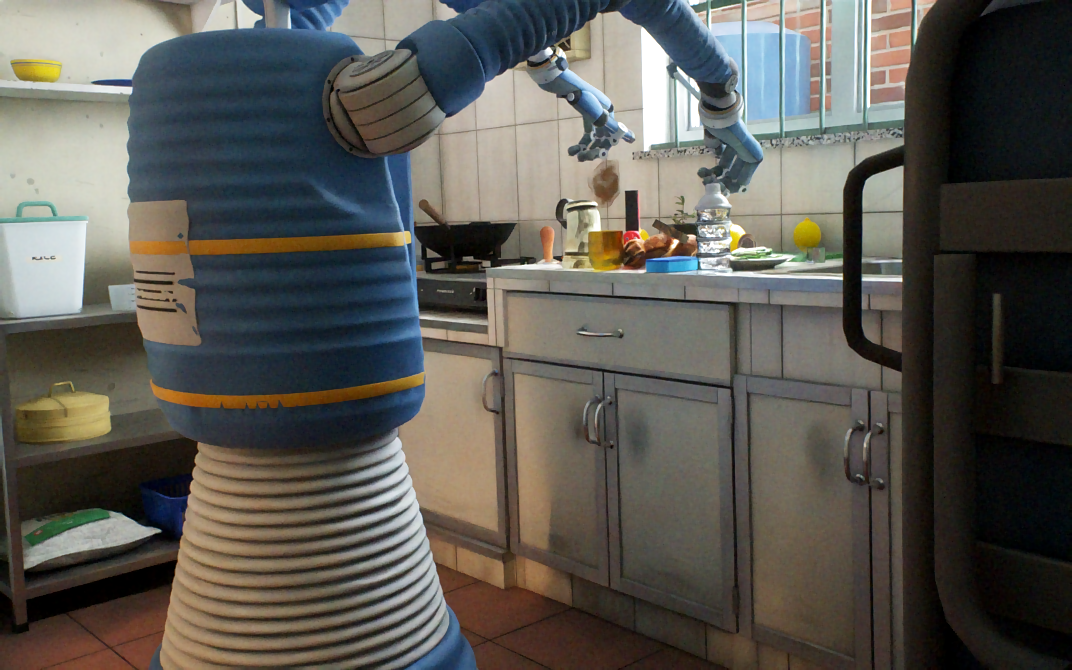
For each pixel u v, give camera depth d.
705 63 1.912
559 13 1.576
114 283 2.924
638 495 2.250
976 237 0.607
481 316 2.766
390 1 3.443
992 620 0.602
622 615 2.352
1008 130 0.605
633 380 2.217
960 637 0.604
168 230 1.502
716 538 2.097
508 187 3.366
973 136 0.620
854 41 2.519
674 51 1.865
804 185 2.533
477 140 3.462
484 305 2.742
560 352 2.383
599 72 3.010
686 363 2.100
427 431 2.838
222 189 1.457
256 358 1.485
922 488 0.639
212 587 1.593
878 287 1.748
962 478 0.595
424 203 2.757
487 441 2.640
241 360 1.489
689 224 2.644
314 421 1.523
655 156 2.858
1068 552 0.603
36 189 2.783
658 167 2.876
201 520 1.637
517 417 2.535
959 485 0.596
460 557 2.735
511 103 3.314
